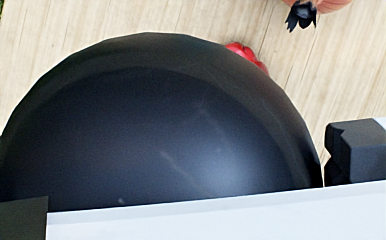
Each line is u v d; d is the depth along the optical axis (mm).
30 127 111
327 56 490
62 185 103
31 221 65
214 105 107
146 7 475
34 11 474
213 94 109
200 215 69
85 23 478
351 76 496
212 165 102
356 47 488
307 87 499
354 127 118
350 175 111
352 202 69
